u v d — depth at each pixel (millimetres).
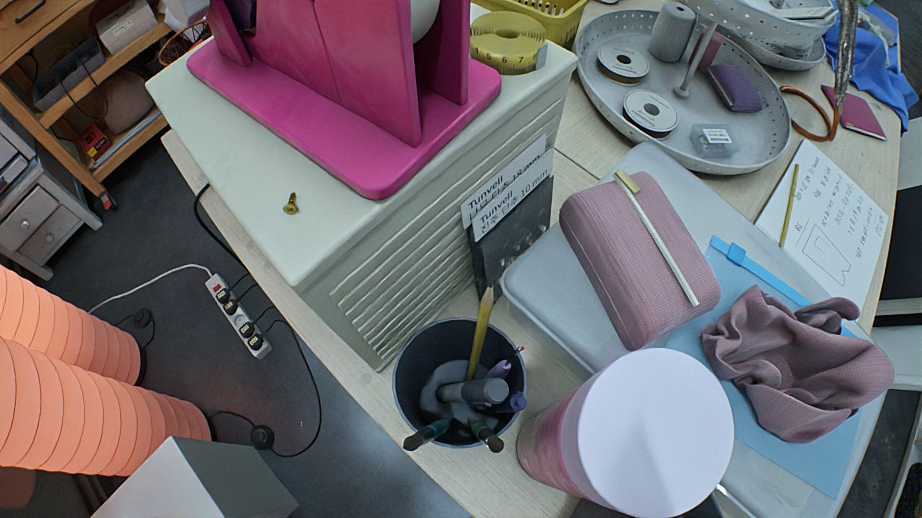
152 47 1262
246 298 1173
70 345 751
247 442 982
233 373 1068
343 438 1001
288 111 210
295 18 170
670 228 275
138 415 683
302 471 957
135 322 1105
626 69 512
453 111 207
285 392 1051
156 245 1255
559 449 178
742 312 276
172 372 1058
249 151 213
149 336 1106
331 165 192
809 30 285
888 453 899
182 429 829
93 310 1133
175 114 231
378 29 142
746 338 285
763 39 315
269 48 211
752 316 279
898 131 538
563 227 327
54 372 496
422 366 325
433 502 933
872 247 408
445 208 252
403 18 132
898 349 401
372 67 164
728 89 498
